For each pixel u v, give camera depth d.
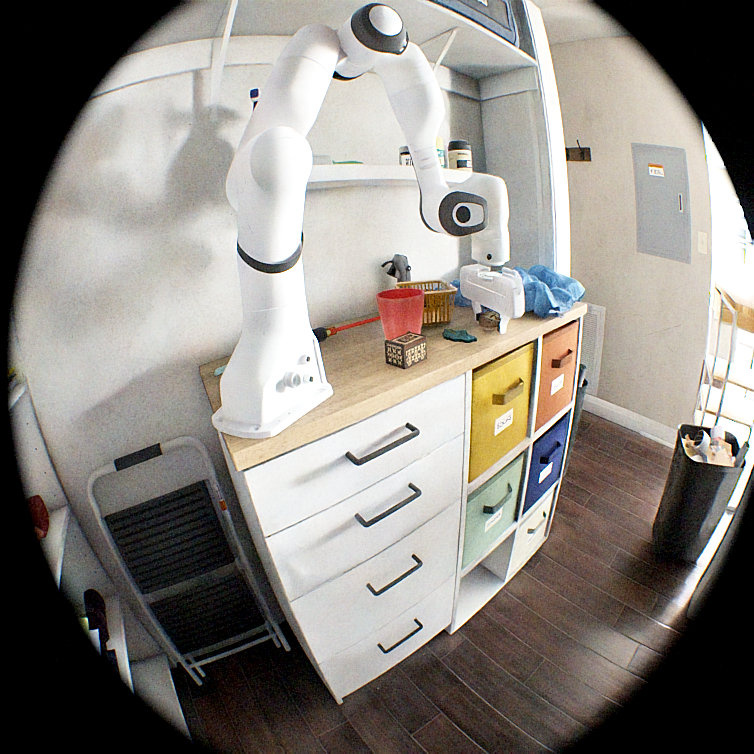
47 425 0.524
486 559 1.256
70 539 0.566
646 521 1.264
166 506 0.721
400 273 1.023
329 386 0.590
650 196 1.481
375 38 0.440
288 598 0.568
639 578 1.006
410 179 0.876
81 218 0.504
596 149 1.696
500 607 1.110
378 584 0.710
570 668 0.787
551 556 1.275
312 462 0.540
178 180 0.644
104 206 0.538
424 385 0.631
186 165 0.645
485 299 0.797
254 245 0.480
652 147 1.345
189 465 0.814
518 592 1.154
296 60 0.426
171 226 0.665
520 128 1.038
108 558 0.669
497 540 1.025
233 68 0.627
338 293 0.984
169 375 0.742
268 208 0.444
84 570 0.595
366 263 1.015
